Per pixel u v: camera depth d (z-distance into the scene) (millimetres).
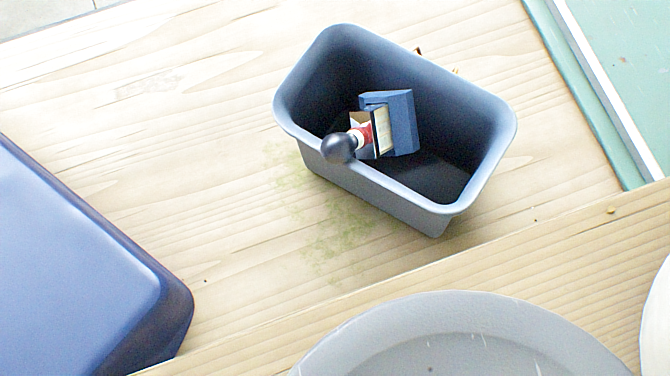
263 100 1000
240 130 987
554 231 407
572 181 952
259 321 905
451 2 1041
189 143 983
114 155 980
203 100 1002
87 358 823
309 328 394
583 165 959
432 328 278
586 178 953
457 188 949
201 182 965
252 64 1018
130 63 1023
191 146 981
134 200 959
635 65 989
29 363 823
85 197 962
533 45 1016
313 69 872
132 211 954
